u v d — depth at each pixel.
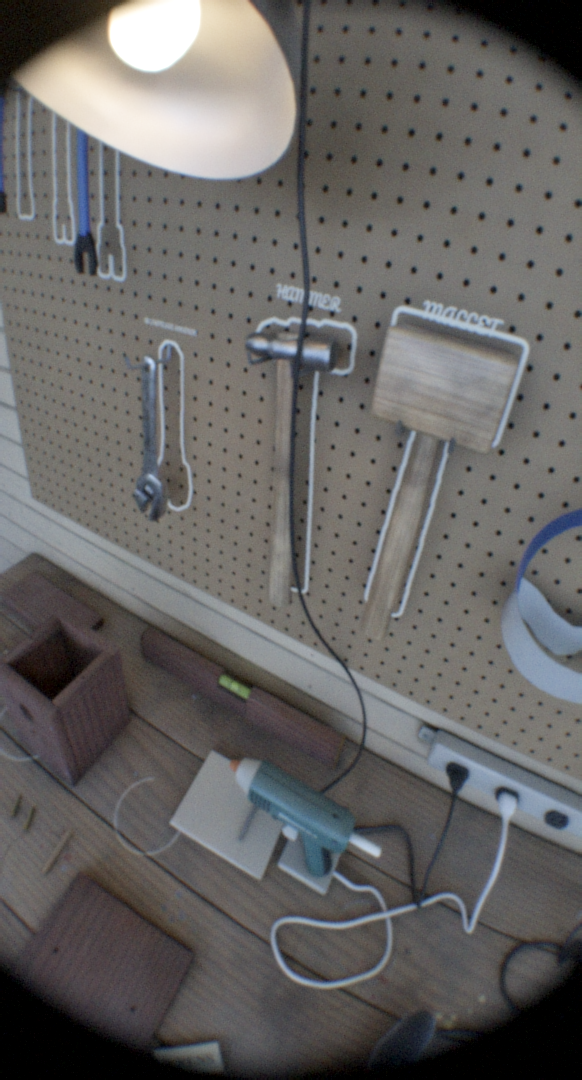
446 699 0.572
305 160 0.389
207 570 0.688
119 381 0.612
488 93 0.303
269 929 0.502
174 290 0.512
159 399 0.591
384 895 0.548
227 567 0.664
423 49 0.308
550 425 0.387
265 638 0.742
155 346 0.558
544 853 0.605
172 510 0.669
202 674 0.738
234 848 0.568
